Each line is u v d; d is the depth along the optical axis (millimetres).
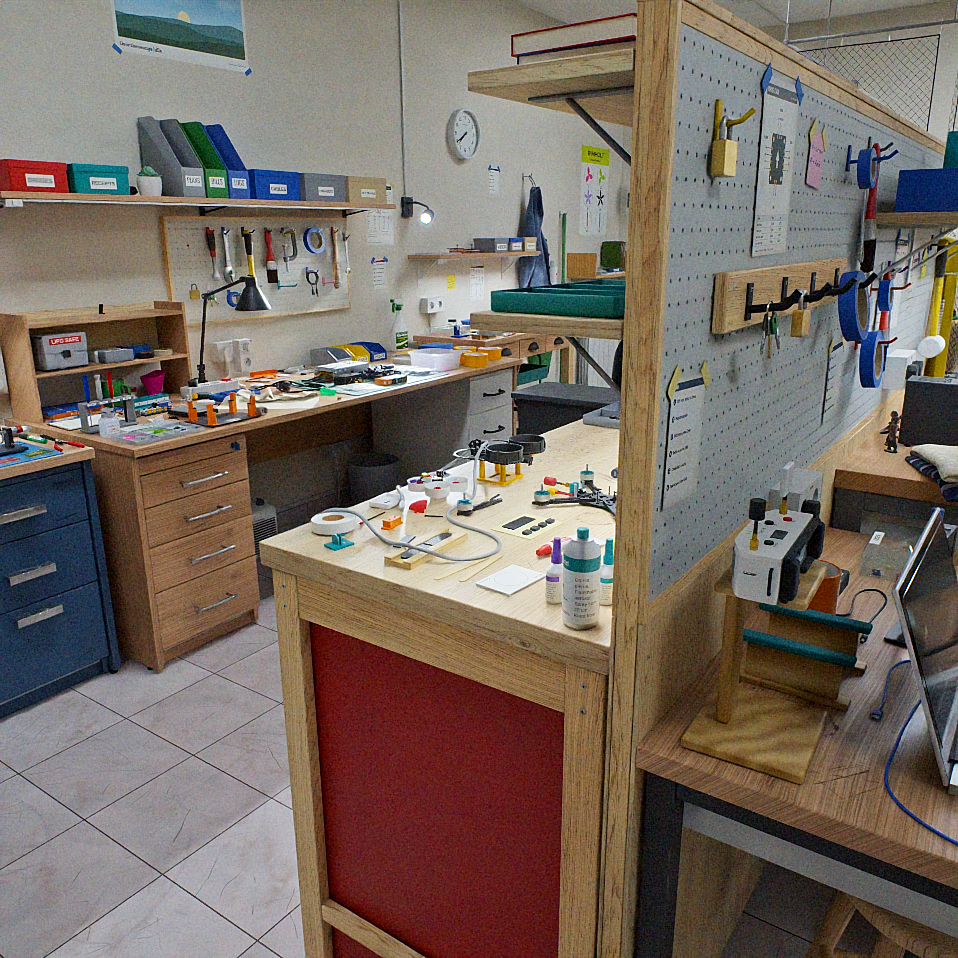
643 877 1059
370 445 4360
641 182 821
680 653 1071
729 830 1013
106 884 1768
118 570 2596
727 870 1483
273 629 2901
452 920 1314
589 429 2050
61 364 2752
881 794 901
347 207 3632
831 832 871
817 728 996
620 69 806
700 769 947
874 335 1619
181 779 2106
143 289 3152
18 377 2720
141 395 3175
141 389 3213
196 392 3087
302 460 3975
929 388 1806
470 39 4498
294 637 1331
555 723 1093
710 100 864
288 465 3906
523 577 1164
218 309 3416
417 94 4224
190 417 2686
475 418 3831
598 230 6025
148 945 1615
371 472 3845
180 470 2558
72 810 1996
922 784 917
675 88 788
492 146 4815
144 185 2884
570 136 5502
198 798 2035
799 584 921
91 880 1779
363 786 1364
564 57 902
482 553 1264
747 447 1171
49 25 2725
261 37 3404
